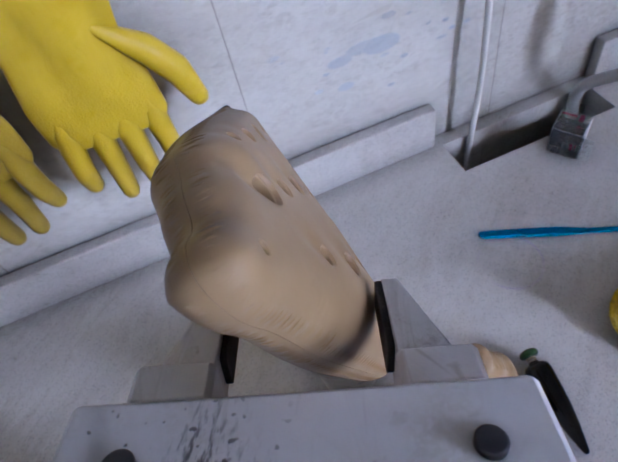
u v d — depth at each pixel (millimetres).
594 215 530
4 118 410
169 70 381
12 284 518
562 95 649
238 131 126
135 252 555
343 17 466
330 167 579
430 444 85
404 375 109
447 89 588
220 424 91
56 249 531
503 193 566
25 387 506
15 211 426
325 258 118
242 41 444
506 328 469
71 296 565
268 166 127
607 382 426
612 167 565
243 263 70
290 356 106
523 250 517
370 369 176
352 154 578
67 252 530
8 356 532
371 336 145
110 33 352
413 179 599
